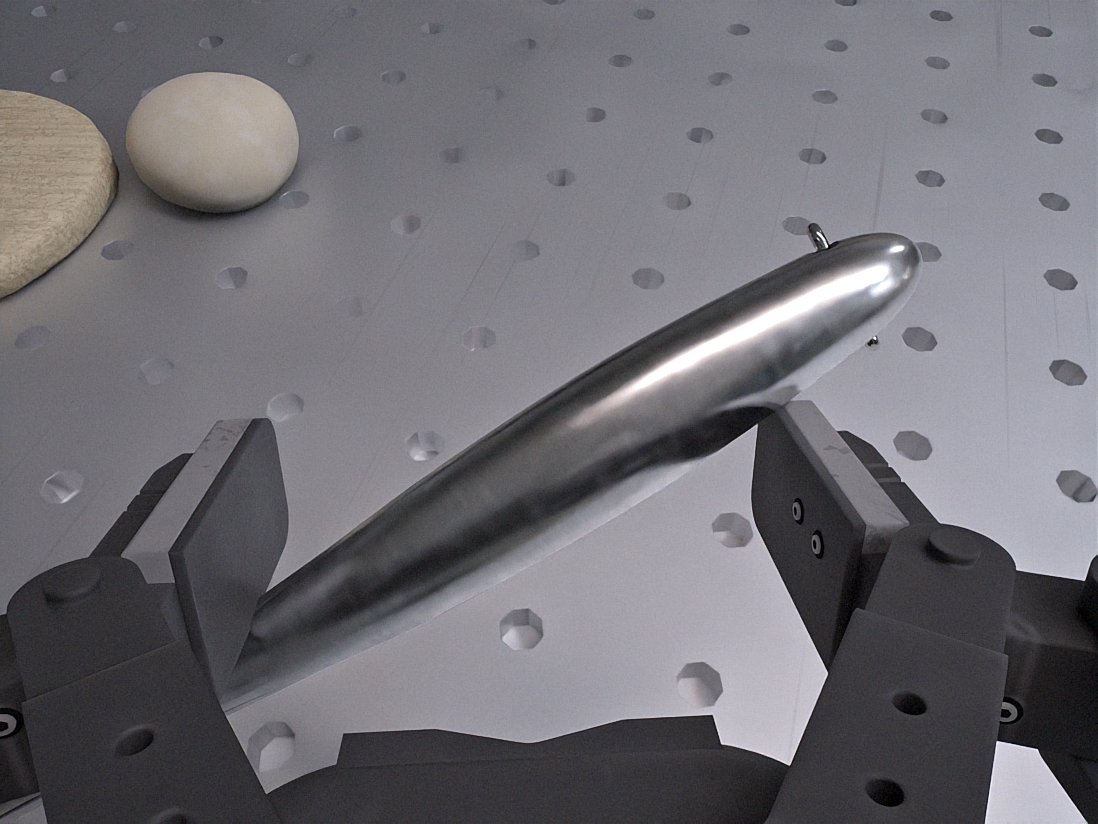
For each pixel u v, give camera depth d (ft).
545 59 1.383
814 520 0.350
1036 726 0.284
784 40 1.427
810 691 0.738
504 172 1.194
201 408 0.927
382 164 1.203
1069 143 1.250
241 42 1.408
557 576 0.805
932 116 1.313
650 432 0.372
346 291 1.043
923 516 0.338
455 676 0.744
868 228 1.126
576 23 1.456
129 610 0.264
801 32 1.444
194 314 1.016
